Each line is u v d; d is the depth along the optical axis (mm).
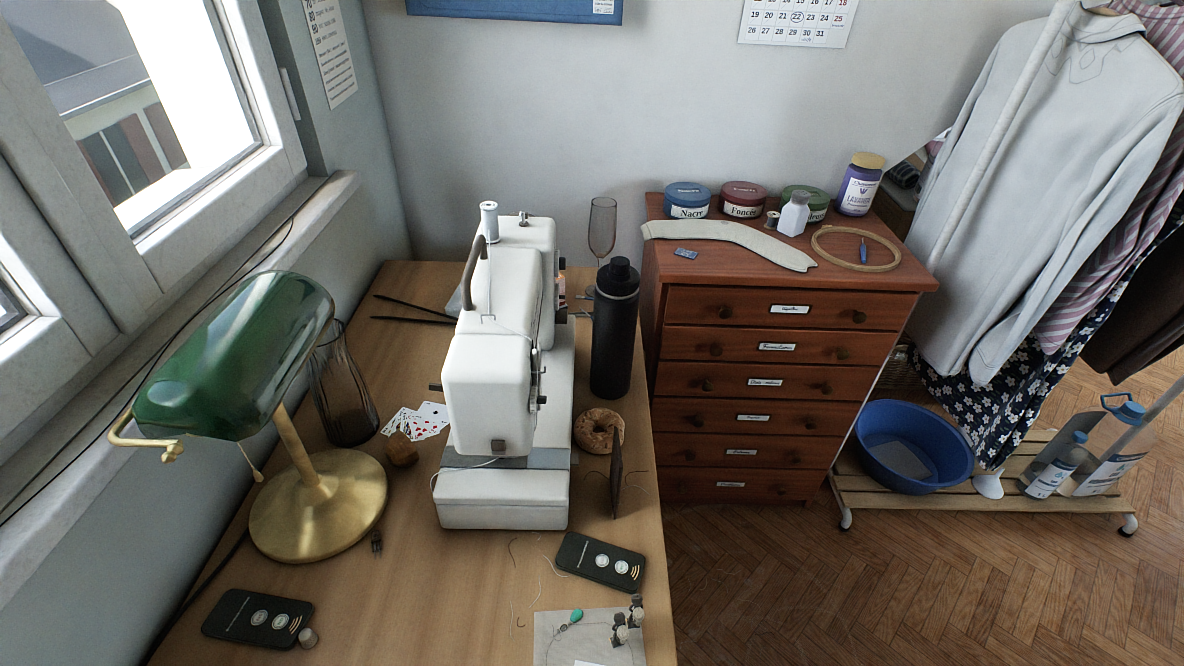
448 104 1248
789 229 1207
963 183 1213
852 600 1423
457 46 1171
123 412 533
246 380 501
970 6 1128
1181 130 845
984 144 1158
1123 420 1482
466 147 1312
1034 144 1017
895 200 1540
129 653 581
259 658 600
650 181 1370
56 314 506
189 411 469
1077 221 923
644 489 797
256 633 612
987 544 1570
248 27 768
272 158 837
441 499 679
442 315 1085
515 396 576
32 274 479
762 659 1300
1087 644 1362
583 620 645
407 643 619
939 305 1306
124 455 514
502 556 706
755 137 1300
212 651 603
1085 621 1407
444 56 1184
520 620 644
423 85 1221
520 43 1168
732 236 1187
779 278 1075
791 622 1372
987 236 1168
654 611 659
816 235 1207
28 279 481
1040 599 1448
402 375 964
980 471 1686
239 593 646
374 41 1164
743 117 1270
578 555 703
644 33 1157
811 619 1380
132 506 579
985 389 1376
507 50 1177
